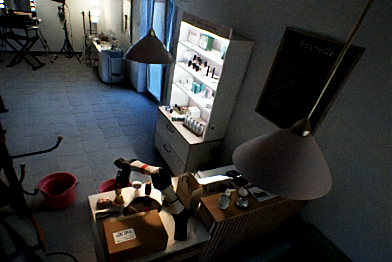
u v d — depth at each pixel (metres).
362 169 1.548
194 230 1.566
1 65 5.501
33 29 5.605
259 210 1.637
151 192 1.788
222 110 2.482
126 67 5.681
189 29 2.716
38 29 6.002
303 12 1.711
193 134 2.756
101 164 3.220
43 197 2.652
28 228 0.981
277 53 1.931
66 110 4.250
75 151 3.367
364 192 1.561
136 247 1.286
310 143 0.694
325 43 1.606
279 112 2.032
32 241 1.028
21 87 4.740
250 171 0.715
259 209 1.582
